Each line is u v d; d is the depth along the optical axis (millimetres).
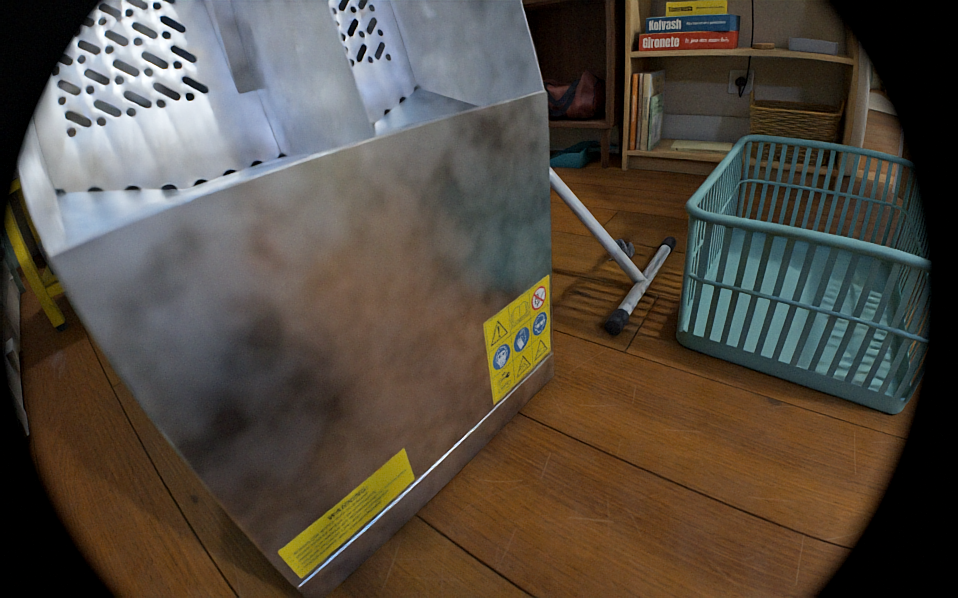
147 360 228
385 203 324
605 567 401
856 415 492
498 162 409
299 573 367
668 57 1459
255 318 273
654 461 500
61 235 244
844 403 514
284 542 344
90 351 904
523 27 415
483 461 537
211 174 402
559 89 1555
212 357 258
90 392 761
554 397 617
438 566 426
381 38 520
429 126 334
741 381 587
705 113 1477
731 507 430
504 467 525
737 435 510
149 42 347
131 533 480
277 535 336
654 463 498
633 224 1108
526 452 541
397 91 543
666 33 1218
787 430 500
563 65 1695
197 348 249
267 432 303
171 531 484
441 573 419
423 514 482
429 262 378
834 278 763
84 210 298
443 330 421
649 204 1216
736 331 677
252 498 308
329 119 346
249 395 285
